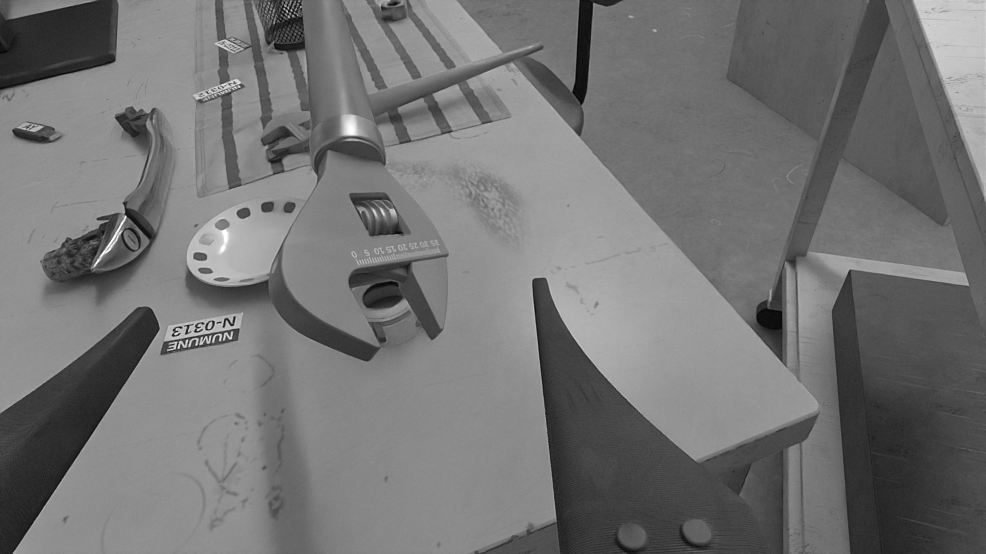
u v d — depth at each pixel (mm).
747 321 1318
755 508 1030
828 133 966
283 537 305
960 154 460
